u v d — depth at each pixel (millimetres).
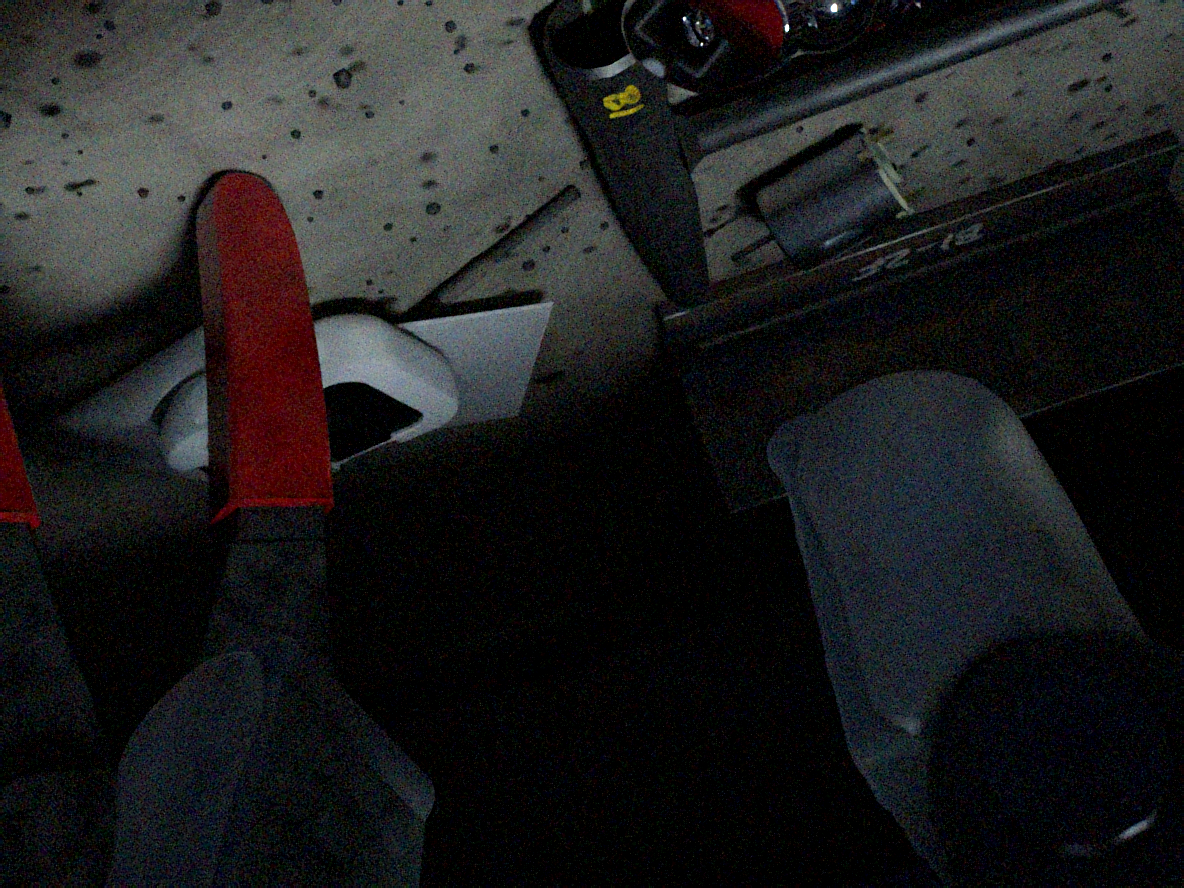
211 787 84
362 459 434
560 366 419
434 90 297
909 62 310
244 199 296
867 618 68
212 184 303
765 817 835
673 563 598
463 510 489
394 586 531
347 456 386
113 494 408
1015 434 73
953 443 73
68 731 213
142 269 322
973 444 72
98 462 390
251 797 83
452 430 435
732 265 396
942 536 69
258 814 82
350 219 328
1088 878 54
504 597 575
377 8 272
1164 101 385
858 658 67
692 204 332
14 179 285
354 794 90
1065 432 480
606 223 359
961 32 309
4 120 268
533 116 314
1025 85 359
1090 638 61
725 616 684
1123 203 411
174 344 345
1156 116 391
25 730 210
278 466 260
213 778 84
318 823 86
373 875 88
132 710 564
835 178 344
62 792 205
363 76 288
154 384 358
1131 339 392
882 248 398
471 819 849
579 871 829
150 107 278
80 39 258
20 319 325
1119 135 394
